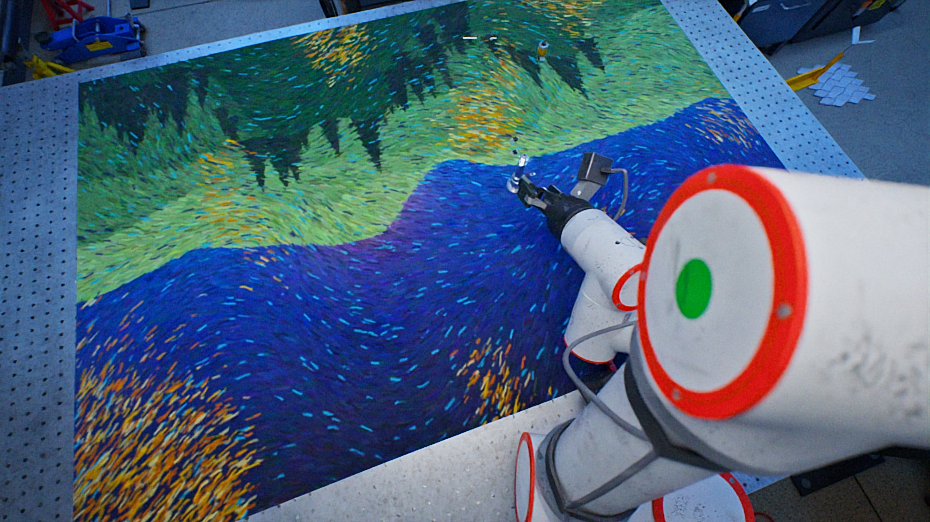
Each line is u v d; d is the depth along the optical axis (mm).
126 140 860
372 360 700
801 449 172
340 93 924
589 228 532
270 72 942
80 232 777
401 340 714
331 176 839
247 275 753
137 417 657
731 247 161
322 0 1325
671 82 962
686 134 904
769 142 902
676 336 193
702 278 177
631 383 261
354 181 836
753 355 142
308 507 616
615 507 356
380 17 1022
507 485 634
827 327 126
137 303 728
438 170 851
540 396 684
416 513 616
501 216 813
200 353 697
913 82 2187
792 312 128
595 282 507
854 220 135
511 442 657
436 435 657
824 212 136
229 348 702
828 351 128
